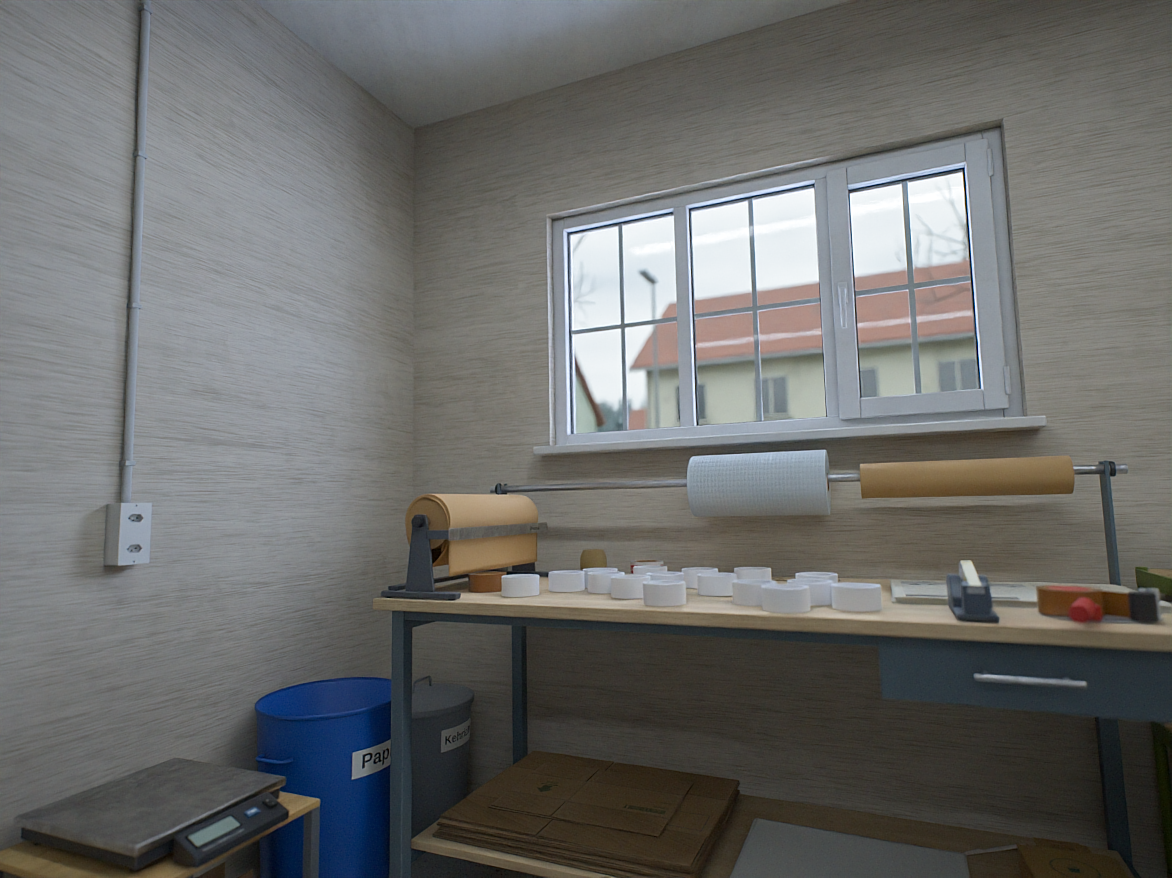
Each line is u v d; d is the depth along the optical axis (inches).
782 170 89.68
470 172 107.88
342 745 71.07
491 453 102.20
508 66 97.87
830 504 80.18
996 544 75.51
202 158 76.69
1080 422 73.37
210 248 76.91
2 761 56.63
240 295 80.17
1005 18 79.44
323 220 93.08
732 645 85.91
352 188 98.72
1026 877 60.37
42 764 59.21
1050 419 74.46
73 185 64.14
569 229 102.31
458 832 70.23
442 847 69.55
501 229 104.71
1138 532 70.66
